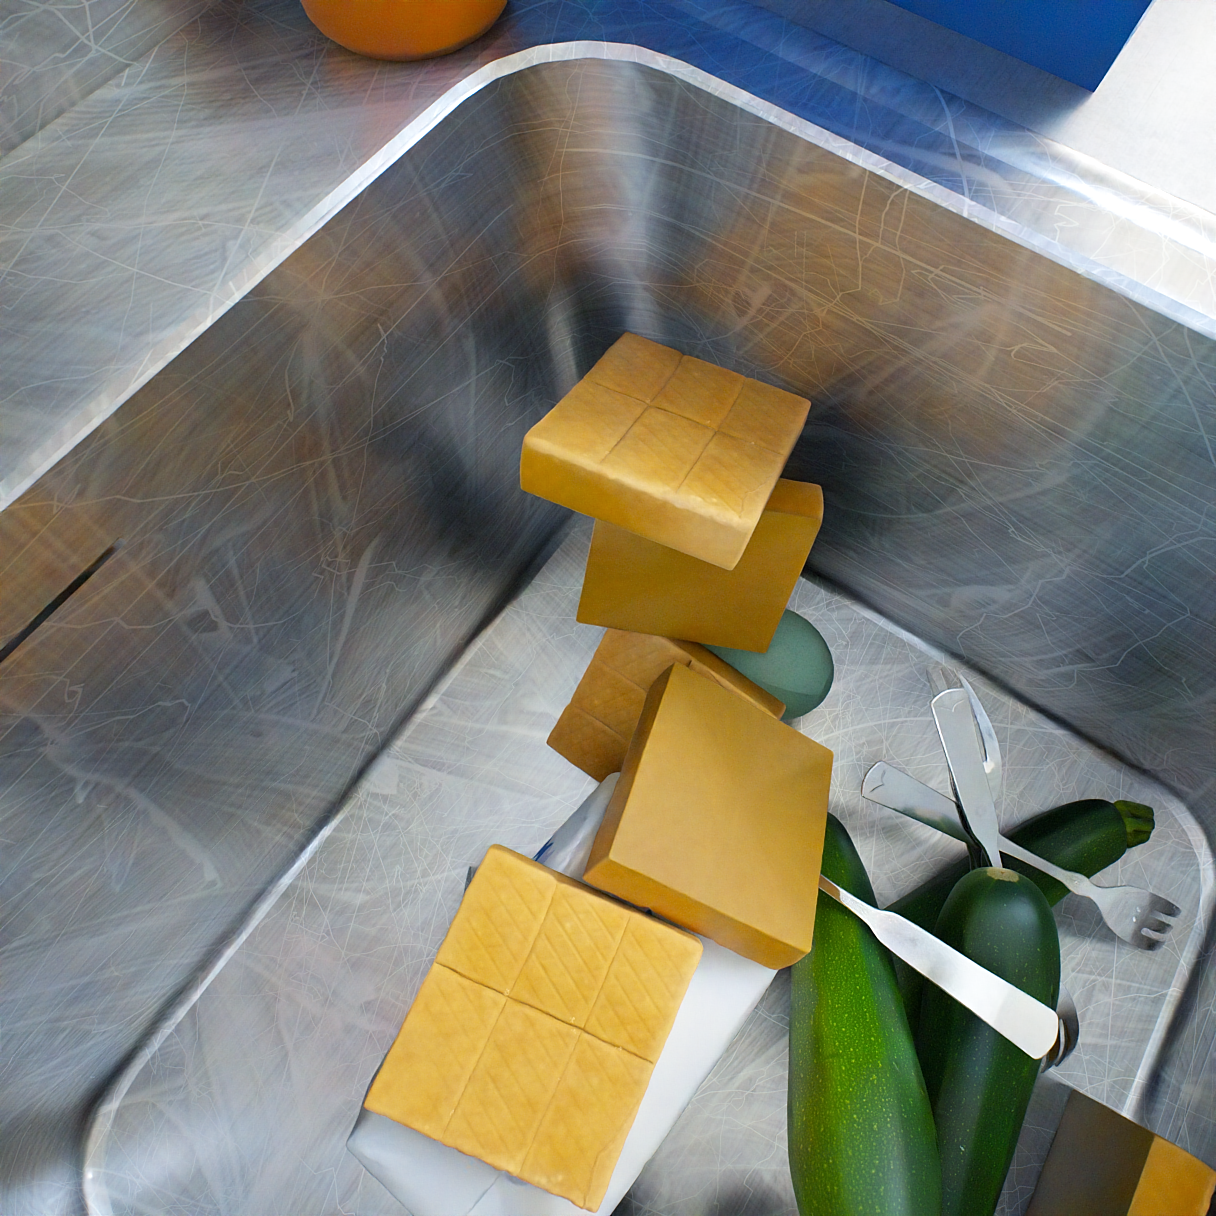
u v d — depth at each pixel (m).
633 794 0.288
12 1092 0.296
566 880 0.287
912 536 0.365
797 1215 0.341
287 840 0.376
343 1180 0.343
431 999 0.268
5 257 0.205
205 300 0.201
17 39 0.205
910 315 0.261
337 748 0.372
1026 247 0.217
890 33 0.258
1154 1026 0.371
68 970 0.287
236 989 0.370
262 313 0.213
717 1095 0.358
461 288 0.278
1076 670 0.373
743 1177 0.346
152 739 0.262
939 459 0.310
